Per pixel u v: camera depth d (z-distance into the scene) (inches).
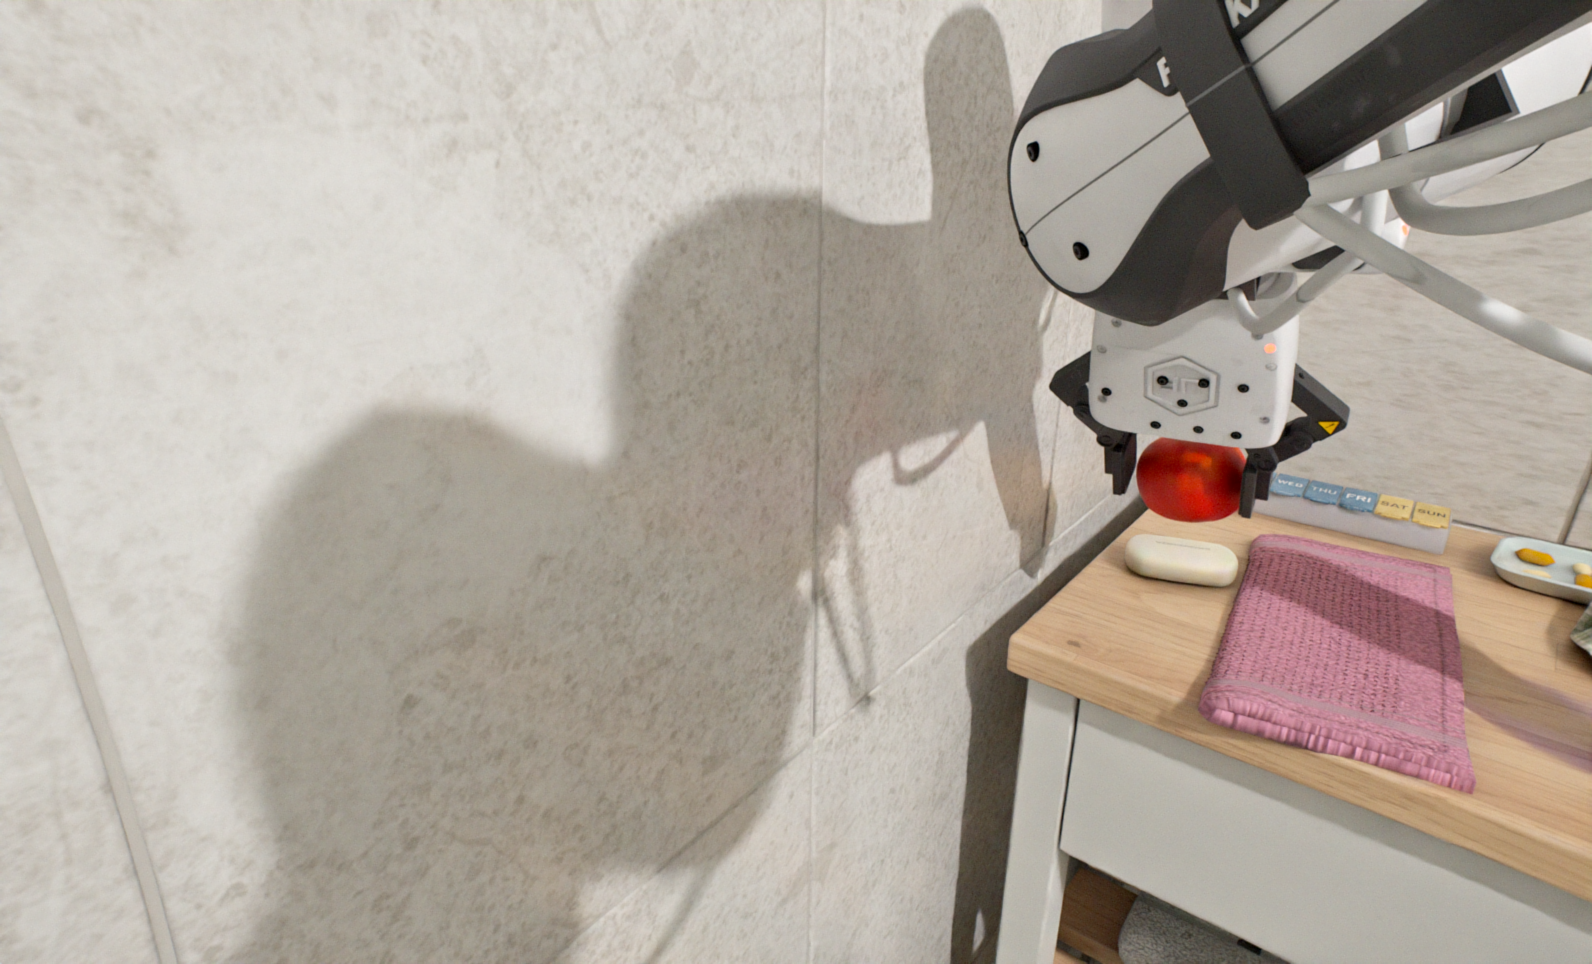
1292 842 22.60
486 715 13.46
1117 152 11.40
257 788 11.01
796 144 15.77
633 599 15.29
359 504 11.16
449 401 11.77
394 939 13.13
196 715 10.26
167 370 9.24
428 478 11.80
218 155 9.14
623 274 13.48
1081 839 26.35
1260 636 24.50
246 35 9.10
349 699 11.68
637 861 17.09
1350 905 22.21
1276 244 12.29
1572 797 19.99
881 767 24.25
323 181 9.96
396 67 10.28
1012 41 20.63
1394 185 8.78
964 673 27.16
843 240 17.48
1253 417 19.86
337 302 10.39
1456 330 30.39
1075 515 31.45
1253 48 9.25
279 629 10.76
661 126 13.39
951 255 20.78
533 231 12.14
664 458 15.06
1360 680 22.82
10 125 8.04
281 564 10.59
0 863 9.34
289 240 9.84
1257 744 21.90
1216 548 28.16
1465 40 7.67
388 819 12.56
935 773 27.21
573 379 13.22
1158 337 19.51
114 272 8.72
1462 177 12.73
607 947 17.00
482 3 10.87
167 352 9.20
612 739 15.73
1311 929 22.98
